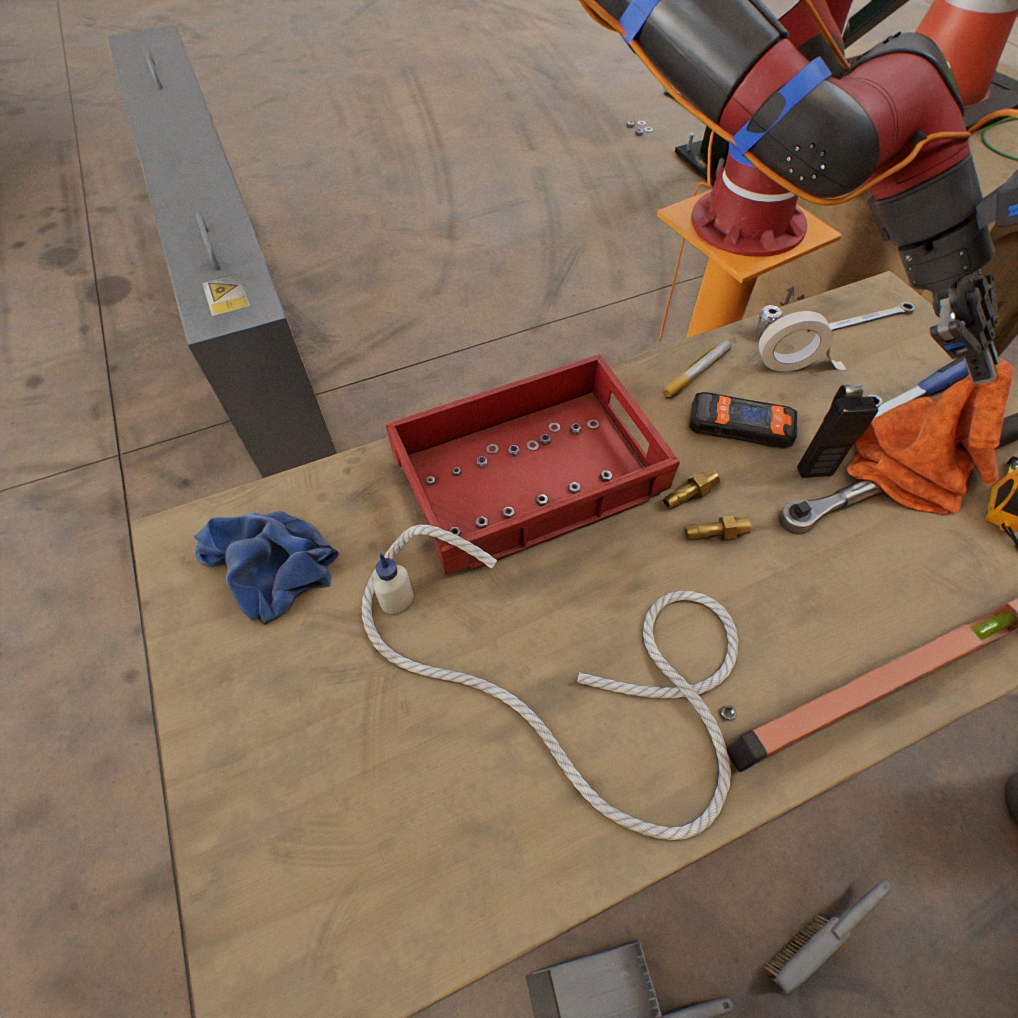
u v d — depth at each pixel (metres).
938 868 1.279
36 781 1.378
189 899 0.571
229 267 1.432
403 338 2.135
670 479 0.775
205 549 0.727
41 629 1.570
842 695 0.612
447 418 0.811
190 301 1.376
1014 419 0.823
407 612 0.722
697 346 0.957
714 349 0.931
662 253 2.381
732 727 0.650
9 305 2.237
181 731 0.651
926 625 0.710
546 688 0.673
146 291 2.276
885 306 1.003
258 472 1.831
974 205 0.613
